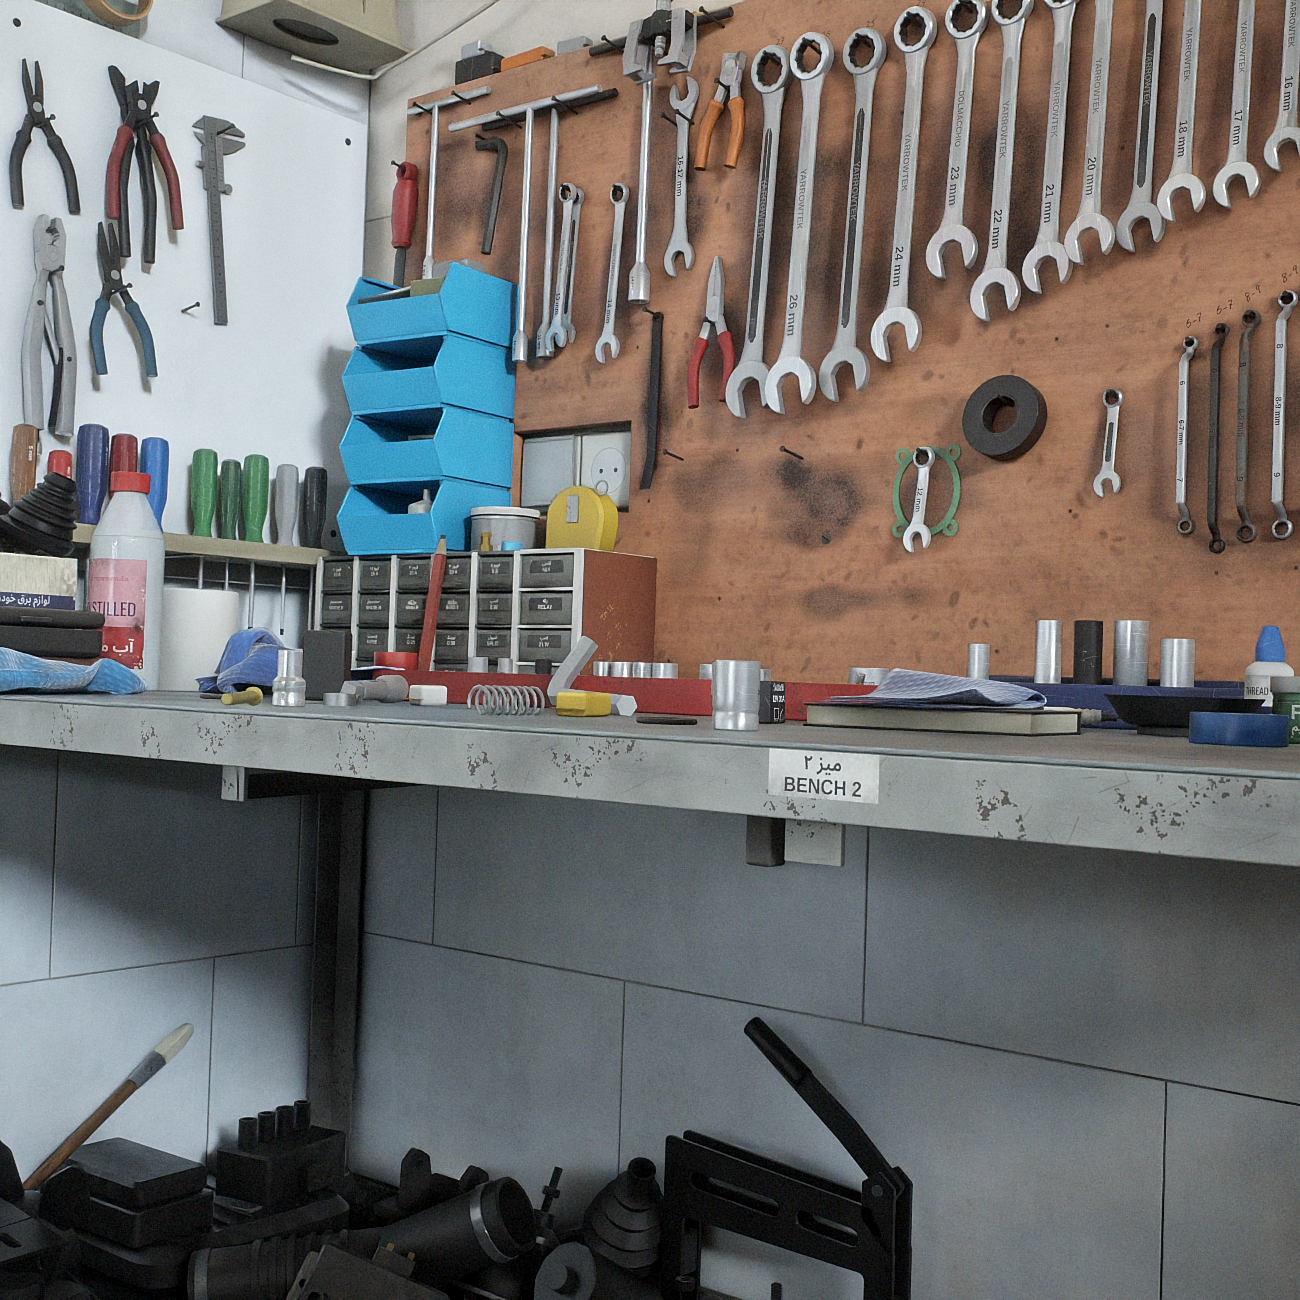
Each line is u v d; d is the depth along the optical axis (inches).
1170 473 53.83
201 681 56.29
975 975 58.92
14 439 64.25
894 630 60.21
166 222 71.75
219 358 74.01
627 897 69.31
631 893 69.18
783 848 30.94
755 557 64.31
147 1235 63.83
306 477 75.73
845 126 62.41
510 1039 73.29
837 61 62.75
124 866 71.39
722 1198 61.72
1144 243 54.70
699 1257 63.73
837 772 28.30
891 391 60.68
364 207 81.65
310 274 78.02
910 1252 57.32
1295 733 38.70
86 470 66.41
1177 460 52.92
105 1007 70.75
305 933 79.26
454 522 69.57
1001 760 26.38
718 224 66.10
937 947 59.93
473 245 75.02
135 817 71.79
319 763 37.05
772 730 35.86
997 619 57.59
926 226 60.00
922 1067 60.13
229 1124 75.90
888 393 60.76
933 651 59.15
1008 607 57.34
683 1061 67.11
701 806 30.16
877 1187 56.82
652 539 67.65
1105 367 55.40
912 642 59.72
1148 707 41.82
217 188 73.55
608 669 59.74
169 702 43.69
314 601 79.45
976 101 58.89
